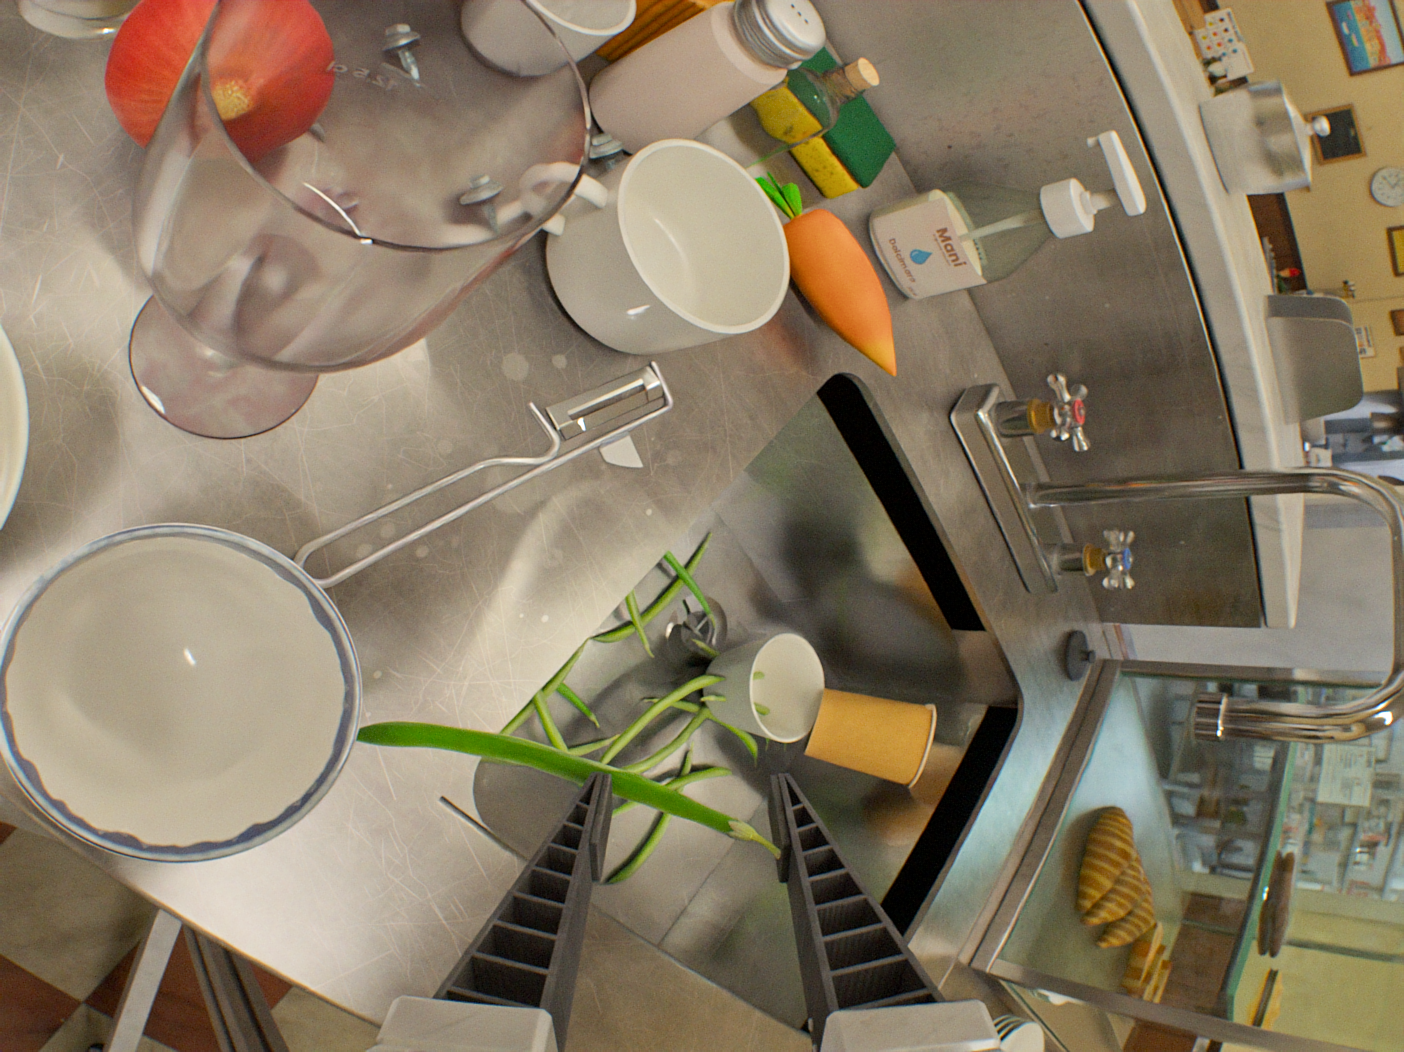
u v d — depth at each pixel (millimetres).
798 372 405
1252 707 296
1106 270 471
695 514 352
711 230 325
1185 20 2853
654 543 335
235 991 503
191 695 197
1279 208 3573
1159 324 476
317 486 237
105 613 177
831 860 153
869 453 491
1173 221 421
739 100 286
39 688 135
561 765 200
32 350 173
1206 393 490
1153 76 353
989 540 550
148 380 196
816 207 424
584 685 548
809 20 254
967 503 528
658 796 183
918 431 486
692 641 647
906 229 435
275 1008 921
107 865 179
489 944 122
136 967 702
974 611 550
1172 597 649
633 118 301
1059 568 562
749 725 565
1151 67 350
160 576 184
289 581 154
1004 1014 602
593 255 264
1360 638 1974
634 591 583
